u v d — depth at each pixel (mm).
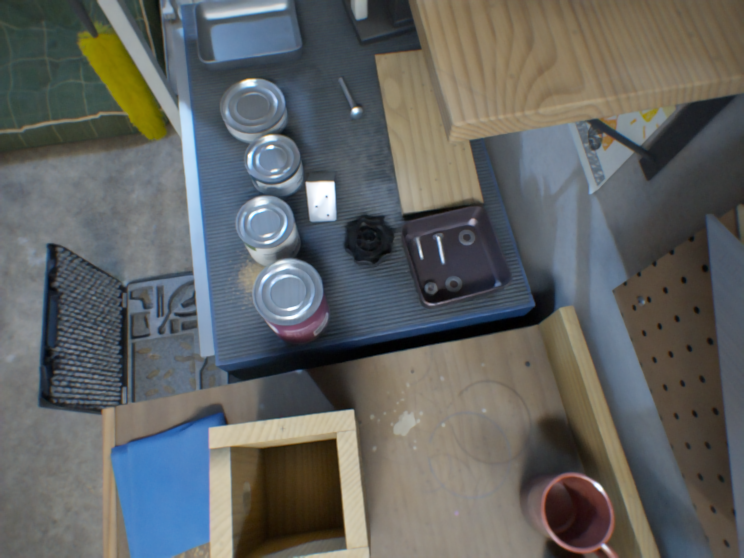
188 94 843
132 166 1838
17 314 1653
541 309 795
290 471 607
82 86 1778
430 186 742
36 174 1824
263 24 850
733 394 326
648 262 503
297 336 635
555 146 651
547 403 666
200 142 778
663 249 477
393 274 709
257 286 595
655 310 432
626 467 560
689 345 398
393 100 792
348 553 436
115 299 1586
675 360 418
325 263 714
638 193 499
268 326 683
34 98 1751
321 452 614
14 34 1809
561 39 304
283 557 442
